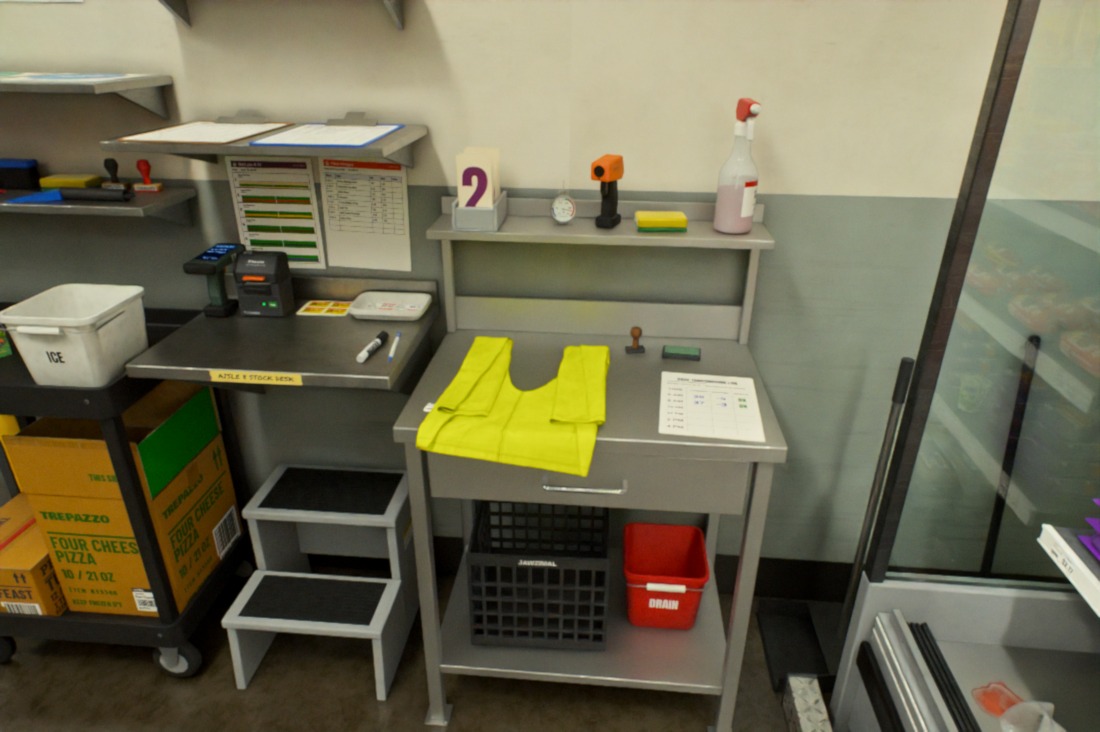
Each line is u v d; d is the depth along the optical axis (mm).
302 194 1760
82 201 1634
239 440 2102
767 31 1517
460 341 1772
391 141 1427
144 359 1527
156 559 1694
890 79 1535
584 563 1620
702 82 1571
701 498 1411
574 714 1799
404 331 1674
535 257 1778
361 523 1833
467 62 1597
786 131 1598
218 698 1838
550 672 1690
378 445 2065
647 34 1540
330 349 1579
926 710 1298
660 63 1562
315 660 1947
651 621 1801
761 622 2078
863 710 1572
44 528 1751
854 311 1763
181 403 1940
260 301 1731
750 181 1573
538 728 1763
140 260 1880
